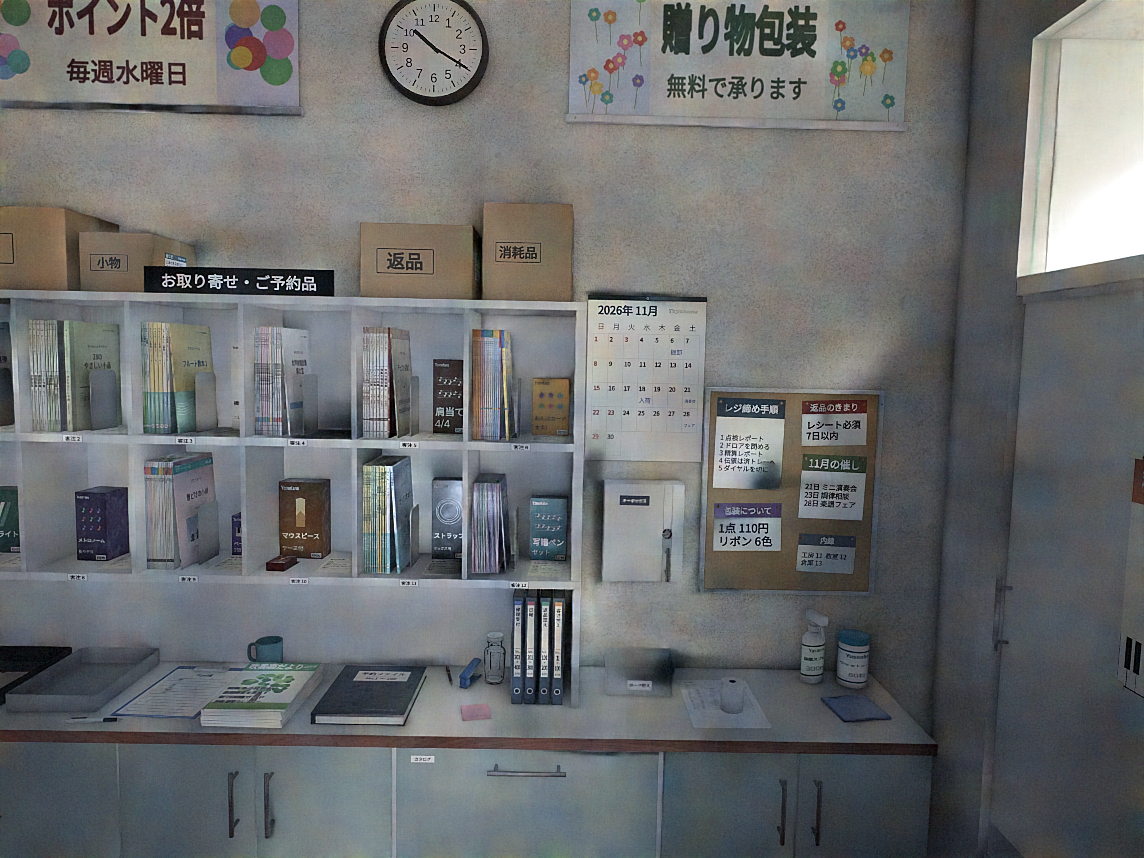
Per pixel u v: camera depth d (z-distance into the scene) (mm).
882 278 2275
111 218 2239
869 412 2295
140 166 2227
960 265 2269
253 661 2291
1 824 1921
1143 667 1552
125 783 1915
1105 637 1664
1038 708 1894
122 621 2327
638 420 2298
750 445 2299
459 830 1934
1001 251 2053
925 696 2386
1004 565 2045
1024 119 1960
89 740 1897
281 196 2238
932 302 2283
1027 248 1975
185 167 2228
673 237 2259
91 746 1906
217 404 2274
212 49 2192
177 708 2019
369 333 2027
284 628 2334
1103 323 1689
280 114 2205
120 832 1933
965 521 2211
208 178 2232
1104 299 1688
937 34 2217
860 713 2064
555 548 2251
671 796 1932
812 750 1917
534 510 2243
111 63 2193
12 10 2178
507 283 2003
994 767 2082
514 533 2315
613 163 2239
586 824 1936
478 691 2168
